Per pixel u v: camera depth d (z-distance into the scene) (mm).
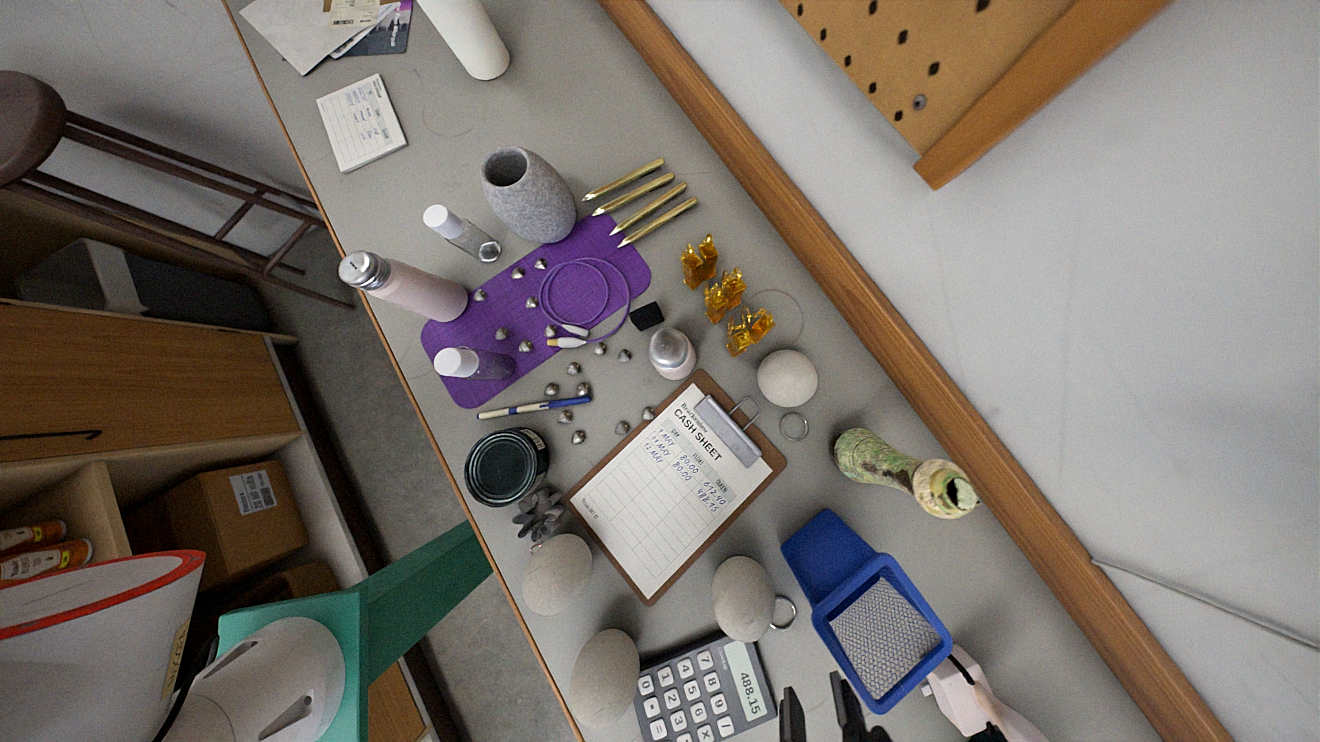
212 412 938
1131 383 173
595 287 381
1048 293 185
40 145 633
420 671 1053
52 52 731
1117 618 260
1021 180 166
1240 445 148
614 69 441
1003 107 137
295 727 286
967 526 331
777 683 307
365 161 413
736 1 261
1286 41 91
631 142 419
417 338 373
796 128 285
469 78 440
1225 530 172
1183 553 199
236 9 468
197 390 936
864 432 308
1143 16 96
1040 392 224
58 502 700
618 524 331
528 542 332
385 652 385
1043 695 303
